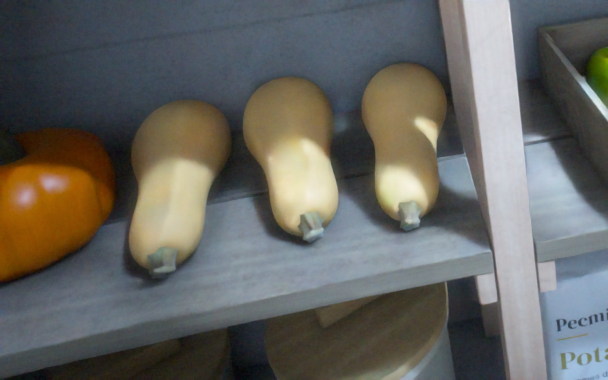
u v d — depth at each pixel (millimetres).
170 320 516
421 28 809
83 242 607
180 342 734
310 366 659
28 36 745
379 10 793
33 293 568
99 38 757
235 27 775
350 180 671
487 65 480
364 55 811
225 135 689
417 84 680
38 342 511
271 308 526
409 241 564
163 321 515
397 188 567
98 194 626
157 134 645
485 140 501
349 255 557
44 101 773
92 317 528
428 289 739
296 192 567
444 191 630
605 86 709
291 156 608
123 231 638
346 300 534
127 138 803
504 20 469
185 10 760
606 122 564
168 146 632
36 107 774
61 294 561
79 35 752
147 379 703
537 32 800
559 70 713
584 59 818
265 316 528
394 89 671
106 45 761
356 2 786
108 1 744
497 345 926
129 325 514
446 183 643
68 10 741
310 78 811
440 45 821
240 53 787
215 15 767
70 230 590
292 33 788
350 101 829
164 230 549
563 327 686
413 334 680
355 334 691
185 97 796
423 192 570
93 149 633
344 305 711
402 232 577
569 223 560
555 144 687
